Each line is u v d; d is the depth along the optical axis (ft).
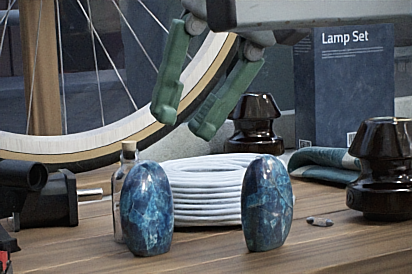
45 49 4.434
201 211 3.432
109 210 3.922
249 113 4.832
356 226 3.448
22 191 3.155
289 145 5.424
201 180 3.450
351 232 3.377
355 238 3.272
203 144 5.110
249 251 3.156
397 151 3.407
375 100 5.136
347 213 3.669
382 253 3.067
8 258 2.960
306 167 4.423
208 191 3.431
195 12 2.951
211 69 4.673
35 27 4.397
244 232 3.142
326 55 4.971
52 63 4.459
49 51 4.445
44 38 4.426
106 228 3.592
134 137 4.479
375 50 5.098
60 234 3.528
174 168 3.670
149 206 3.089
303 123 5.081
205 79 4.658
